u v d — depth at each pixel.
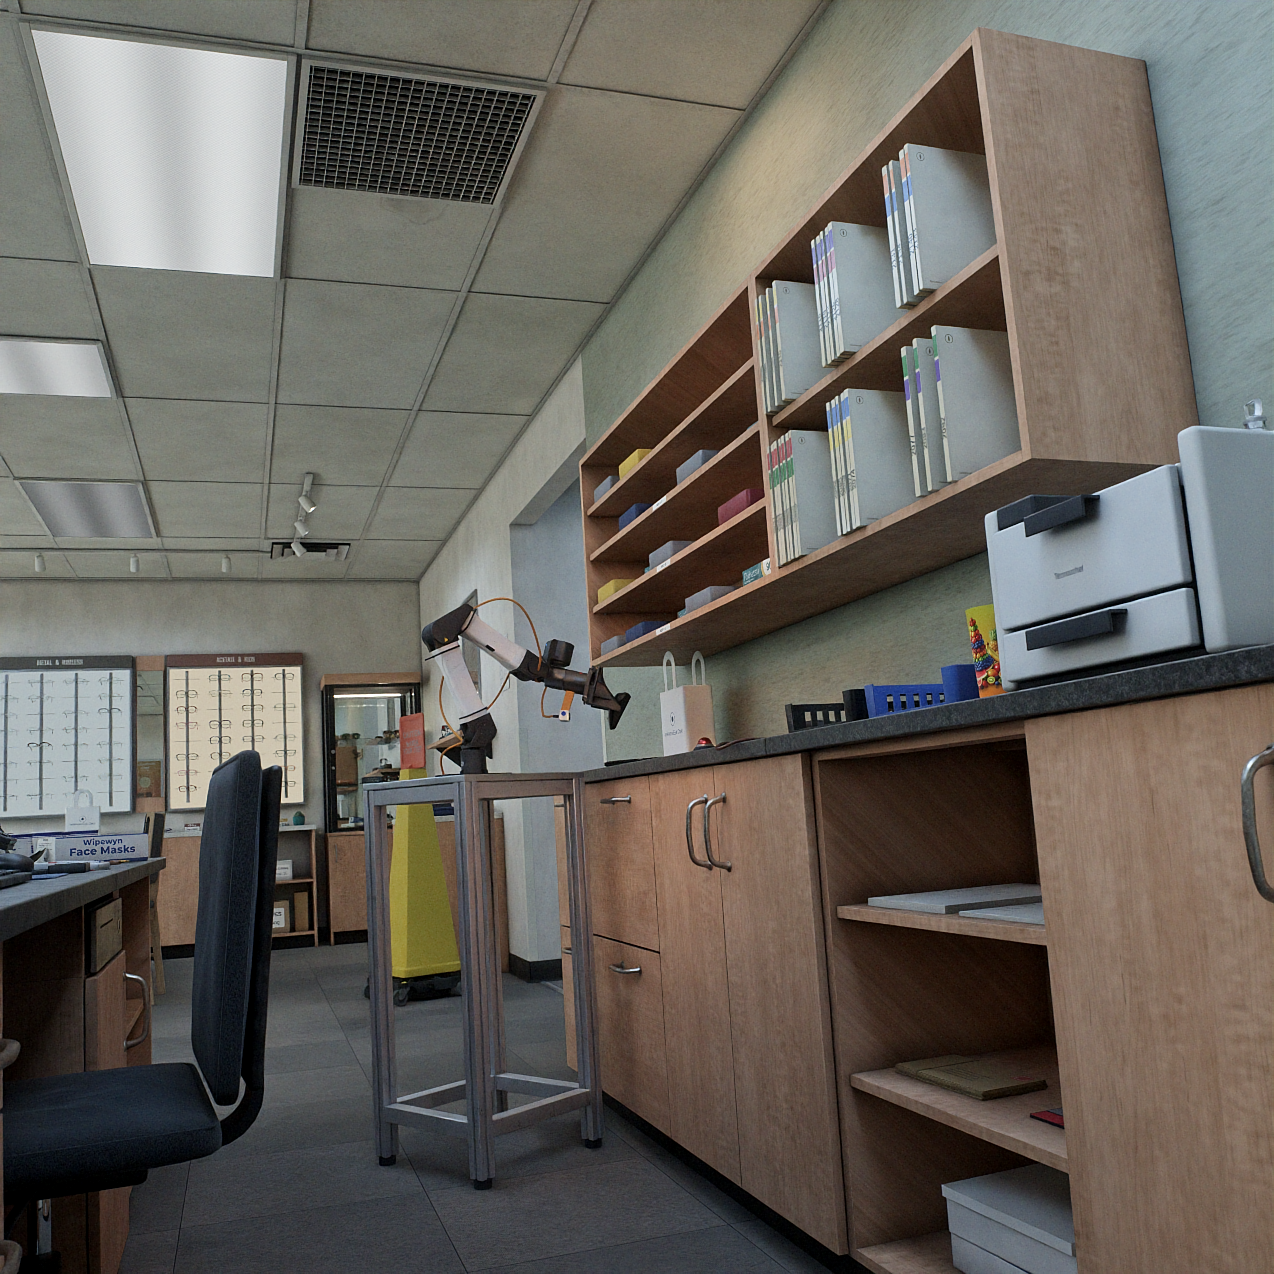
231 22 2.608
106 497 6.160
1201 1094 1.104
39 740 7.766
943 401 1.723
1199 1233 1.105
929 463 1.757
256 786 1.453
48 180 3.183
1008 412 1.758
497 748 6.243
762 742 2.007
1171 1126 1.141
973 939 1.932
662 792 2.529
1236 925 1.065
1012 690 1.435
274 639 8.469
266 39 2.675
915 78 2.340
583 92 2.954
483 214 3.539
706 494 2.864
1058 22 1.925
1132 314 1.648
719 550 2.758
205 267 3.727
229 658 8.278
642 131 3.153
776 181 2.953
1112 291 1.642
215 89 2.826
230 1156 2.858
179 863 7.647
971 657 2.193
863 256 2.044
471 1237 2.211
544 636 5.876
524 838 5.684
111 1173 1.320
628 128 3.135
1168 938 1.145
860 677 2.588
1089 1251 1.253
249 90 2.840
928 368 1.784
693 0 2.640
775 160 2.957
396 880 5.379
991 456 1.735
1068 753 1.285
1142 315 1.654
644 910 2.652
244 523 6.909
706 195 3.394
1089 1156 1.254
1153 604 1.188
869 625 2.549
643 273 3.927
